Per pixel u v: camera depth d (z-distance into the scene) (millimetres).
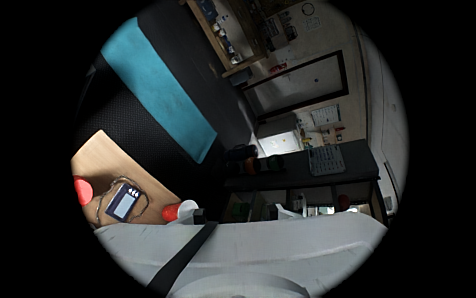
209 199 1814
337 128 3236
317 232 85
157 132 1400
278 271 62
